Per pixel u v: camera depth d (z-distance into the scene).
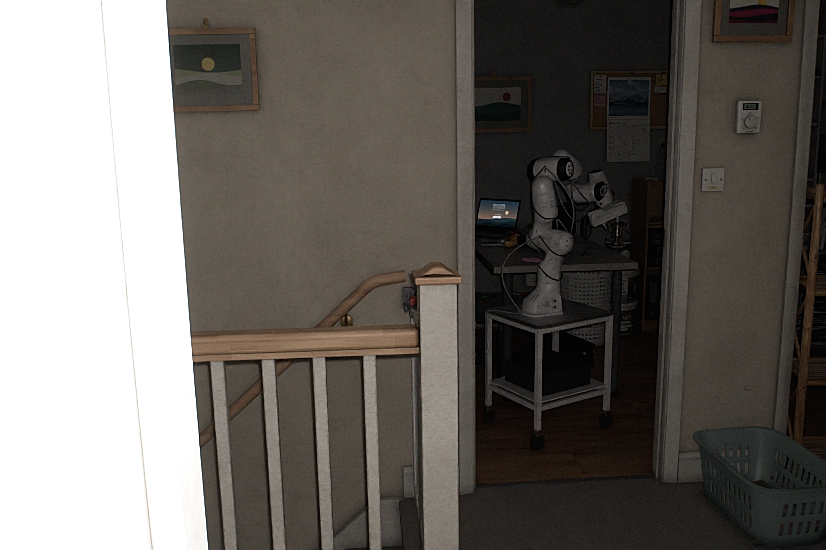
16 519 0.179
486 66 5.013
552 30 4.998
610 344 3.431
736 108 2.698
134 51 0.206
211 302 2.705
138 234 0.216
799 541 2.472
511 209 4.873
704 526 2.622
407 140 2.644
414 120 2.633
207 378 2.758
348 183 2.658
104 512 0.195
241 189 2.636
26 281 0.171
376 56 2.582
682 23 2.637
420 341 1.759
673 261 2.795
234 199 2.641
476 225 5.024
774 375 2.914
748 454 2.897
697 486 2.918
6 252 0.169
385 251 2.714
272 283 2.707
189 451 0.246
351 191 2.664
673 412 2.900
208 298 2.702
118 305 0.213
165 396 0.225
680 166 2.721
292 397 2.794
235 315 2.720
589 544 2.527
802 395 2.864
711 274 2.817
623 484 2.951
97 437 0.192
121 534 0.208
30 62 0.168
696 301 2.833
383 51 2.581
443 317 1.749
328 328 1.786
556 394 3.361
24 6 0.166
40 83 0.169
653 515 2.707
